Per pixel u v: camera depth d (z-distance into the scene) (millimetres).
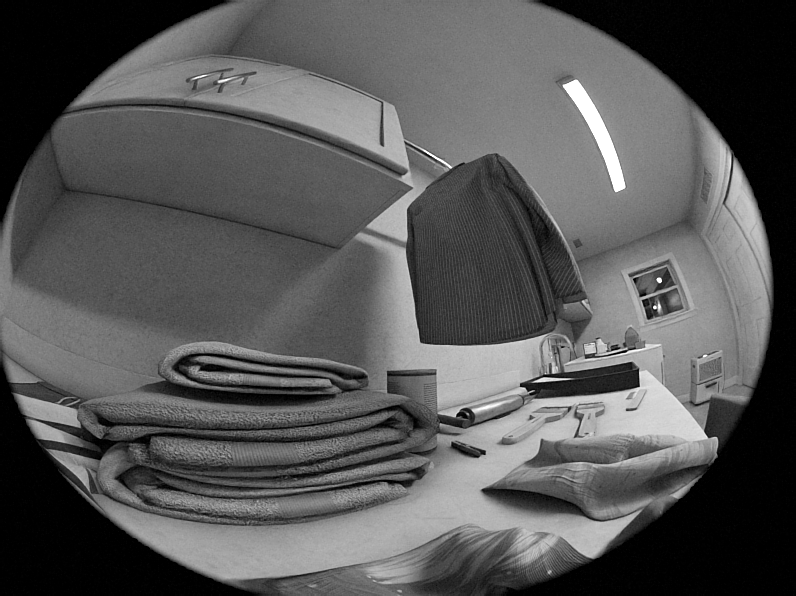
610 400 307
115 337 225
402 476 157
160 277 321
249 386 149
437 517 93
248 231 474
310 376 197
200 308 359
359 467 140
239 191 360
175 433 84
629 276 1743
